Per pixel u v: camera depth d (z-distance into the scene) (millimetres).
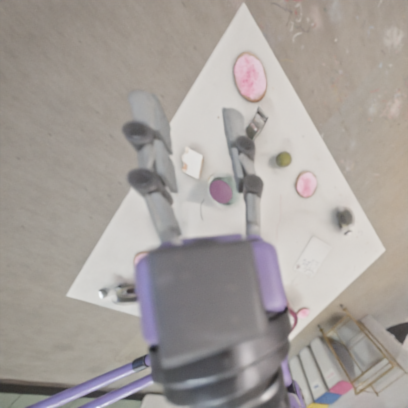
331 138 1042
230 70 302
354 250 629
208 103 314
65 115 686
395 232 1649
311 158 419
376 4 807
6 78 605
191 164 336
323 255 592
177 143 328
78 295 409
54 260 914
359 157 1158
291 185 437
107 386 1483
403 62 960
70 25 592
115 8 603
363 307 2168
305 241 539
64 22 586
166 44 676
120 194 862
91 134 732
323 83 894
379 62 925
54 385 1309
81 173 782
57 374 1269
